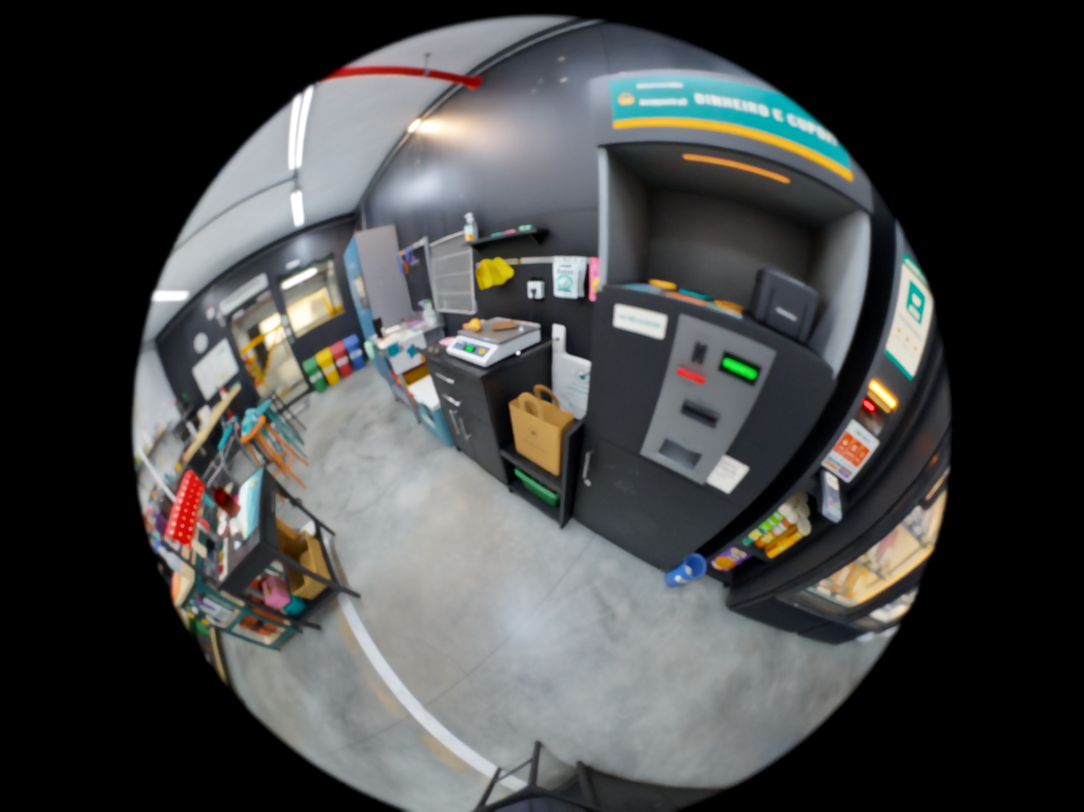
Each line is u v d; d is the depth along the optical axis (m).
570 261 0.749
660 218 0.507
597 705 0.478
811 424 0.269
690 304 0.365
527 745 0.307
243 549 0.266
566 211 0.693
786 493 0.438
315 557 0.694
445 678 0.571
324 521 1.146
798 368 0.256
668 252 0.571
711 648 0.574
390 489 1.427
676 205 0.441
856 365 0.186
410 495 1.399
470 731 0.347
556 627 0.816
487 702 0.497
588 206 0.631
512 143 0.535
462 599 0.915
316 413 2.269
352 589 0.835
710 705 0.306
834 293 0.159
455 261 1.261
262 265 1.050
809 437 0.397
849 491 0.258
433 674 0.575
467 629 0.794
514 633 0.794
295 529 0.926
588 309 0.913
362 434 1.898
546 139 0.469
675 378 0.473
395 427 1.962
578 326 0.996
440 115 0.444
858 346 0.170
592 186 0.561
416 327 1.763
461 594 0.936
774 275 0.239
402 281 1.825
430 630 0.762
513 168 0.643
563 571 1.042
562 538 1.188
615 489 0.840
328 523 1.141
